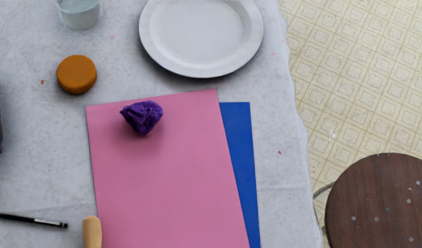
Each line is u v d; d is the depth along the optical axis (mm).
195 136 1074
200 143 1069
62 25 1171
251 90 1122
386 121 1931
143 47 1154
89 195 1022
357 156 1874
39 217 1001
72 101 1098
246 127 1088
